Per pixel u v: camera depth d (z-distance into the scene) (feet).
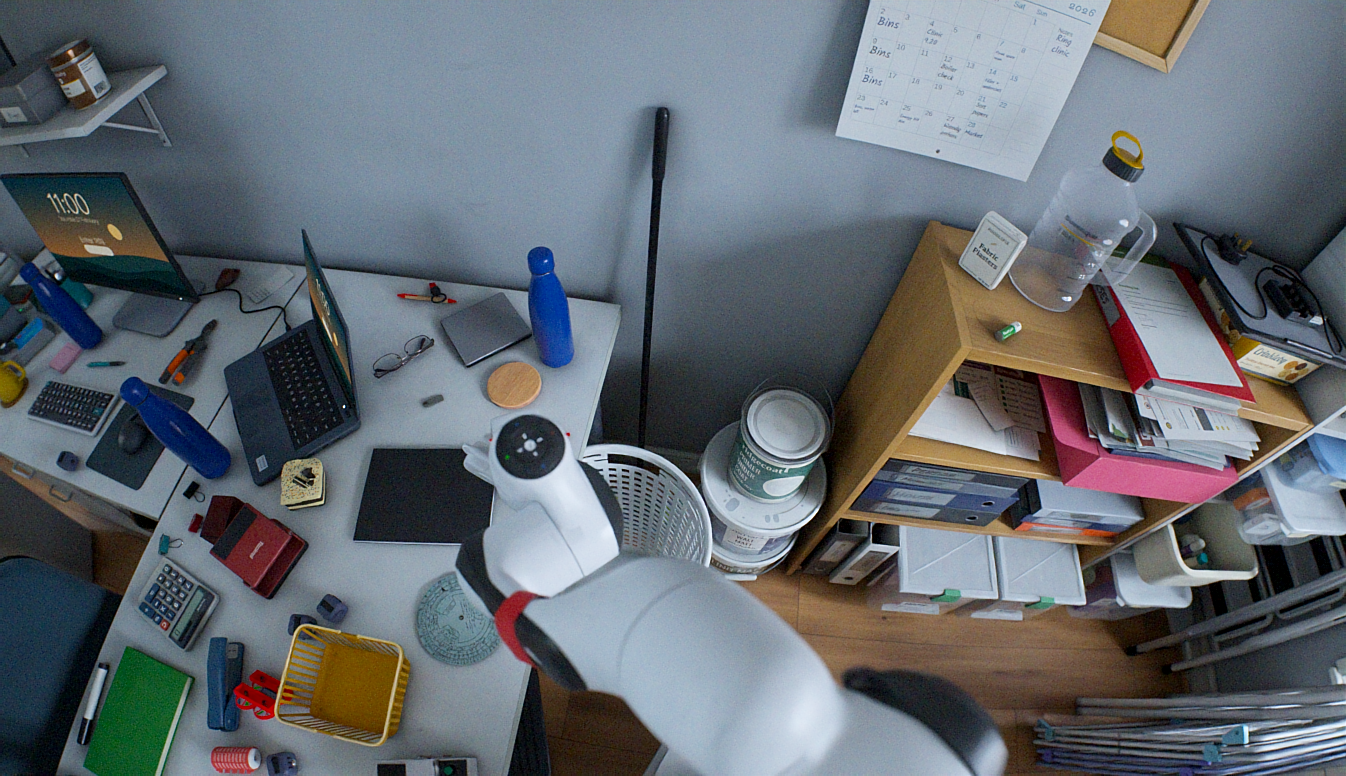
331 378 3.106
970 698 0.933
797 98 2.437
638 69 2.415
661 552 4.749
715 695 0.861
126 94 2.179
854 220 2.974
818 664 0.935
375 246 3.588
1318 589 2.869
